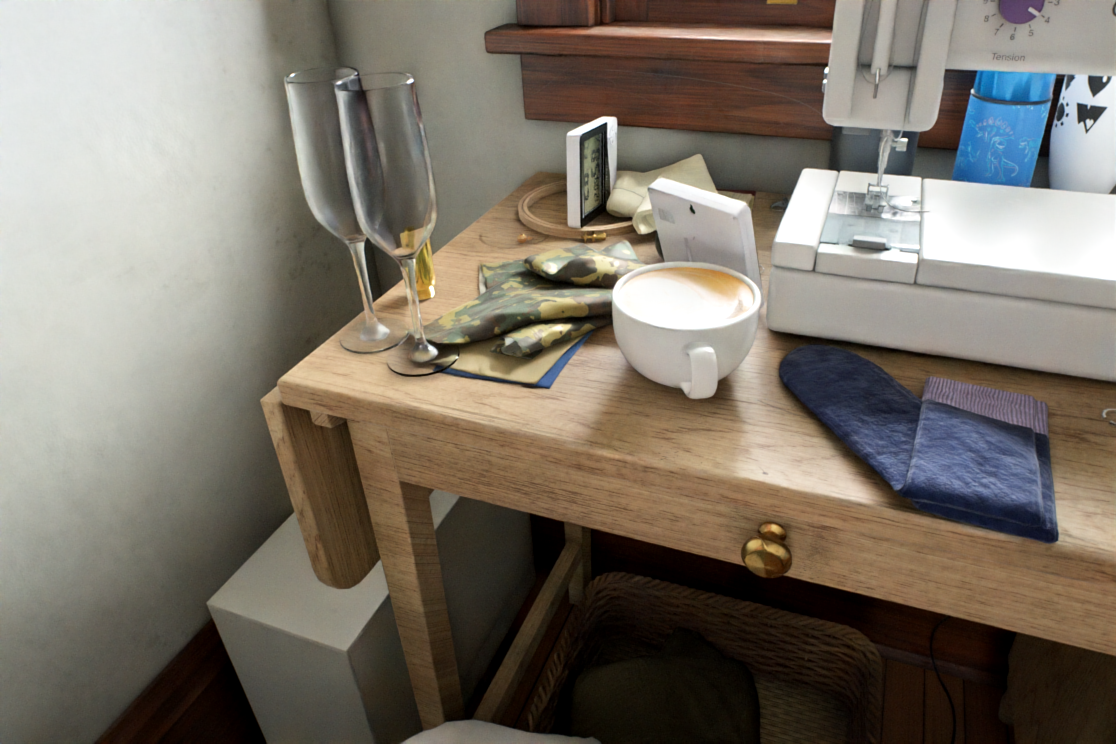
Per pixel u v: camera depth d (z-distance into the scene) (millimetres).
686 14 915
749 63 831
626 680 1061
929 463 468
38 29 698
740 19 896
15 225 707
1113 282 523
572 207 812
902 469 478
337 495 723
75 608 829
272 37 962
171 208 864
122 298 824
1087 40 492
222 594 930
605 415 558
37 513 772
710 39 833
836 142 754
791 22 878
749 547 522
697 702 1054
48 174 728
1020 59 511
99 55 756
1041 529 433
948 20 504
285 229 1040
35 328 740
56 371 767
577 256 751
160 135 836
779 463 506
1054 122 717
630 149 994
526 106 996
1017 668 1059
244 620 905
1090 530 445
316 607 908
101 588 856
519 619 1337
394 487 683
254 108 954
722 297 568
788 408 556
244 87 934
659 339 534
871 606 1208
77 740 857
